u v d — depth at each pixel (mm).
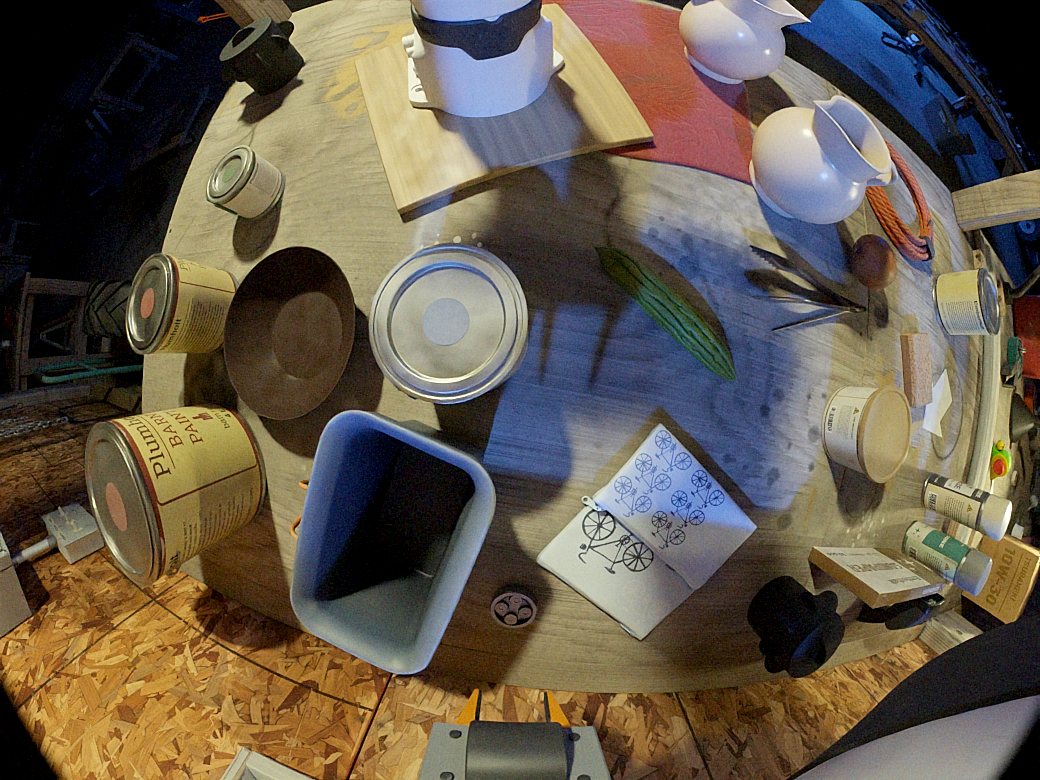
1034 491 417
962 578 249
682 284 357
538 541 398
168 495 225
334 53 295
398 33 294
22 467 287
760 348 366
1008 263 1107
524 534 397
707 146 326
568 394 375
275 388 355
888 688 345
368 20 284
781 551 404
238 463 337
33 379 829
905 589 264
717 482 372
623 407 376
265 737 236
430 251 238
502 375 250
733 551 384
